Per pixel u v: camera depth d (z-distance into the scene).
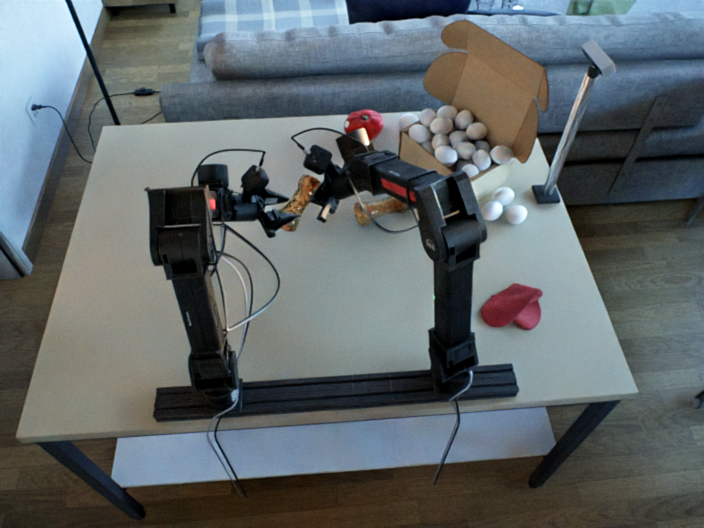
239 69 1.771
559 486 1.731
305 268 1.334
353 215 1.435
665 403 1.895
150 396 1.139
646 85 1.906
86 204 1.449
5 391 1.896
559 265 1.347
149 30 3.211
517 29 1.794
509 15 2.013
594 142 2.094
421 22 1.826
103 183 1.494
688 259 2.263
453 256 0.866
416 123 1.510
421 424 1.612
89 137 2.663
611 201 2.372
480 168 1.408
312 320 1.250
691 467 1.767
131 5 3.257
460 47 1.437
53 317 1.247
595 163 2.199
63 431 1.093
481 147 1.463
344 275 1.323
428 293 1.296
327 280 1.314
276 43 1.765
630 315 2.103
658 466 1.768
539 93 1.306
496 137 1.458
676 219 2.391
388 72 1.858
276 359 1.192
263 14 2.466
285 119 1.656
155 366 1.179
